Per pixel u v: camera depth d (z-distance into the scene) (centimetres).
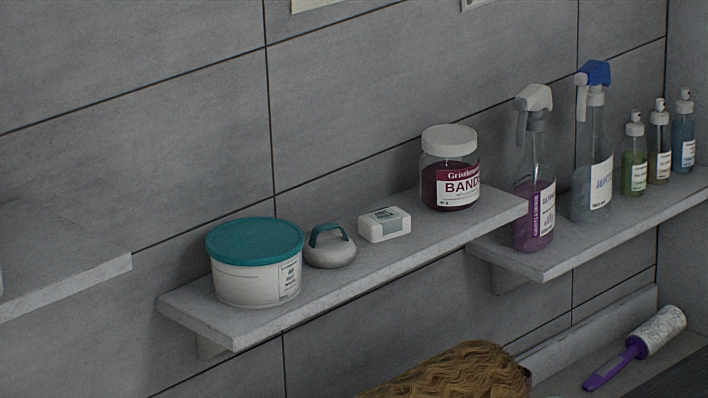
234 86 209.1
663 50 271.4
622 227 251.5
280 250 204.6
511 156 251.6
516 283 252.5
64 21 188.6
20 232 182.5
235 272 203.7
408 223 222.9
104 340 205.9
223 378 222.1
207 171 209.9
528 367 266.7
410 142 234.9
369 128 228.3
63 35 189.0
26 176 190.9
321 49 217.8
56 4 187.2
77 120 193.7
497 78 244.2
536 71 250.1
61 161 193.7
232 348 200.2
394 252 218.8
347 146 226.3
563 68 254.4
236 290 204.9
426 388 222.8
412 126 234.3
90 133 195.5
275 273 204.1
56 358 201.4
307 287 210.7
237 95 209.9
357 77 223.9
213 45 204.8
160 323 211.5
